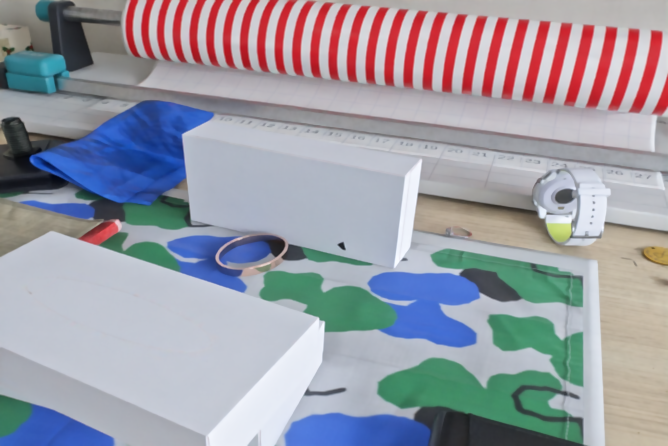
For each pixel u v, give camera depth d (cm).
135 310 32.1
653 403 37.1
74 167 58.1
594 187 48.8
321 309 44.2
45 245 37.4
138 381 27.8
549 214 58.3
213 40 74.5
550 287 47.5
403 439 34.1
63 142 66.0
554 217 55.3
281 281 47.1
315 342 32.7
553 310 44.9
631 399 37.4
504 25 66.5
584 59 63.6
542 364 39.8
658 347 41.7
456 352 40.6
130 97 75.7
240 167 49.7
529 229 55.6
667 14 75.4
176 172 63.2
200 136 49.9
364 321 43.2
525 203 57.5
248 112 71.9
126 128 66.7
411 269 49.1
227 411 26.4
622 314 44.9
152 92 74.4
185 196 59.3
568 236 54.0
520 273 49.1
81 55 88.5
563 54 64.1
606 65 63.1
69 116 71.7
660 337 42.7
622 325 43.7
